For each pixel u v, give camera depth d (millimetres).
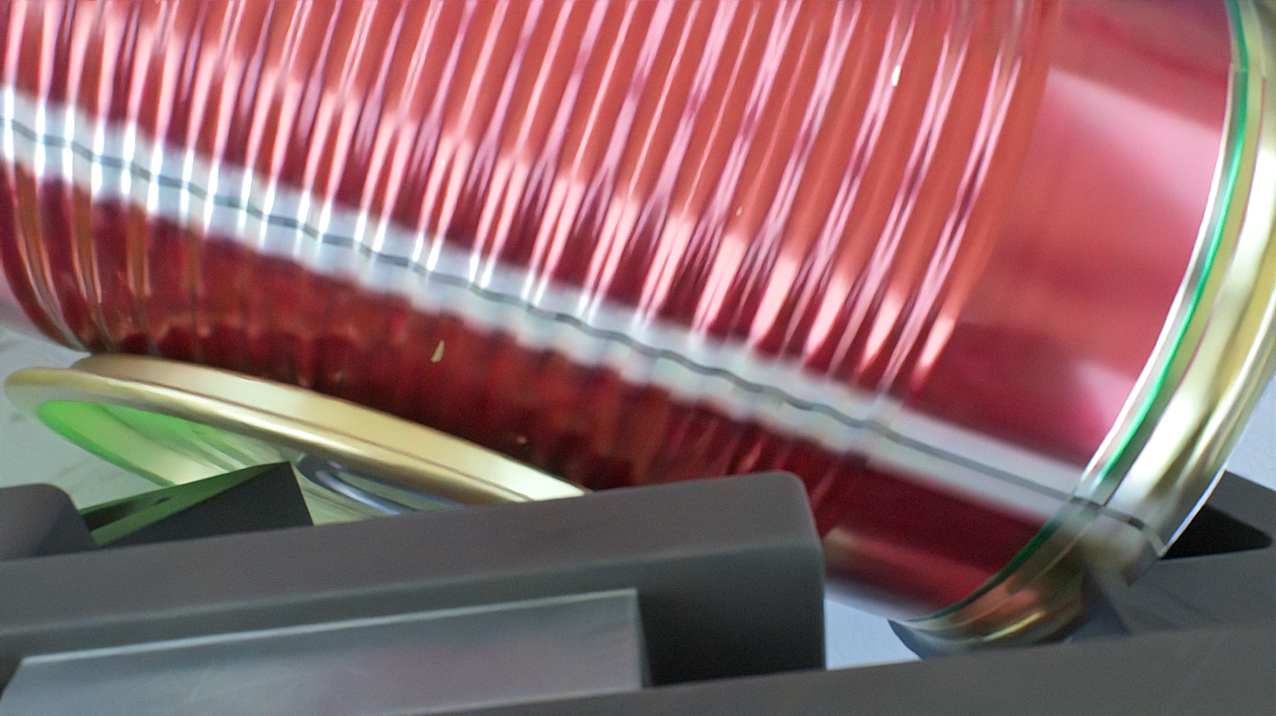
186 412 84
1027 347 82
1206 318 82
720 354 84
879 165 80
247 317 87
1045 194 81
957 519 90
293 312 87
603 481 97
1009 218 80
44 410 109
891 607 106
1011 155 81
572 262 81
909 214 80
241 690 61
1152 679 51
